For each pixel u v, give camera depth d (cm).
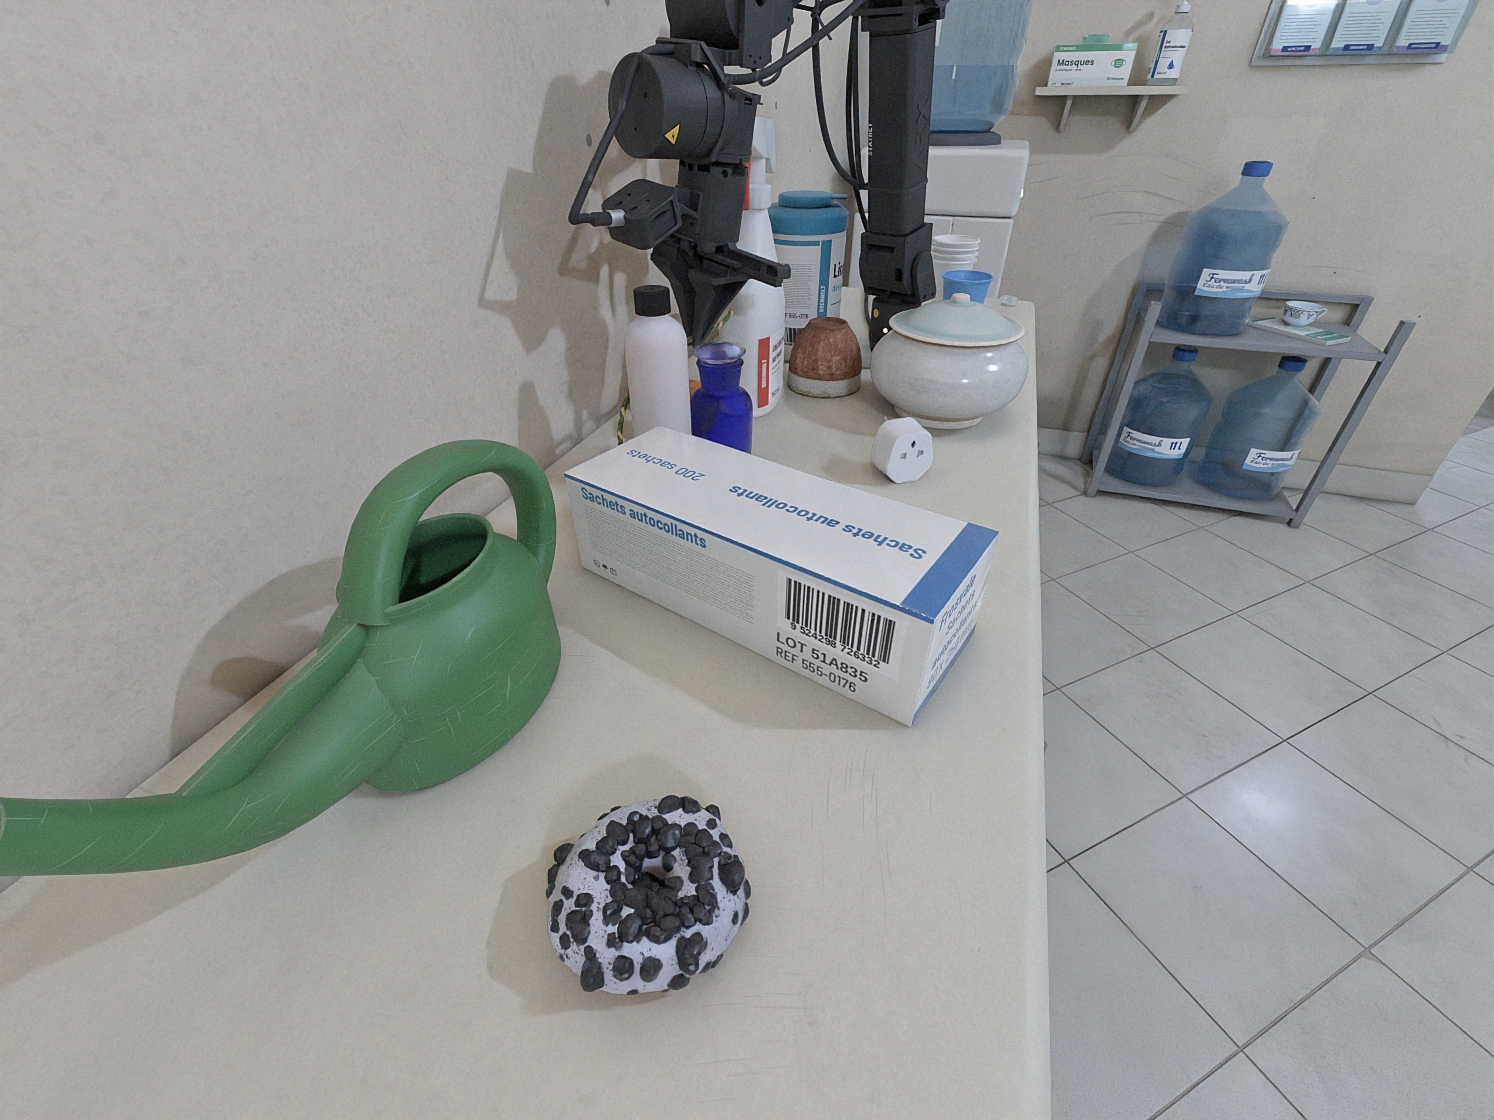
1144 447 202.2
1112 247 198.7
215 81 31.5
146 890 29.4
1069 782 125.1
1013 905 28.6
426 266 45.3
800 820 32.0
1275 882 109.0
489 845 31.1
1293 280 188.5
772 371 70.2
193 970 26.7
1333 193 175.8
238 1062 24.1
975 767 34.5
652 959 24.5
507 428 56.7
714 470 44.9
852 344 74.8
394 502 30.1
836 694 38.7
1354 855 112.8
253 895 29.2
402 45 40.4
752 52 47.7
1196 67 171.6
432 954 27.1
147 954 27.2
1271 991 95.8
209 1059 24.2
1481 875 109.7
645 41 65.2
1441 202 169.9
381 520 29.8
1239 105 172.8
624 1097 23.2
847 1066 23.9
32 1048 24.5
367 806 32.8
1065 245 202.5
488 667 32.7
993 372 63.1
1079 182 192.9
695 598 42.7
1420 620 162.6
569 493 45.5
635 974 24.6
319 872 30.0
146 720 34.1
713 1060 24.1
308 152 36.3
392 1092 23.4
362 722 29.1
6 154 25.5
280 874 30.0
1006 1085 23.4
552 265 58.2
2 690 28.4
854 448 65.6
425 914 28.5
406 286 44.1
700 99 46.8
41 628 29.3
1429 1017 93.0
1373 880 109.2
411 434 46.9
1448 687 144.3
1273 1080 87.2
